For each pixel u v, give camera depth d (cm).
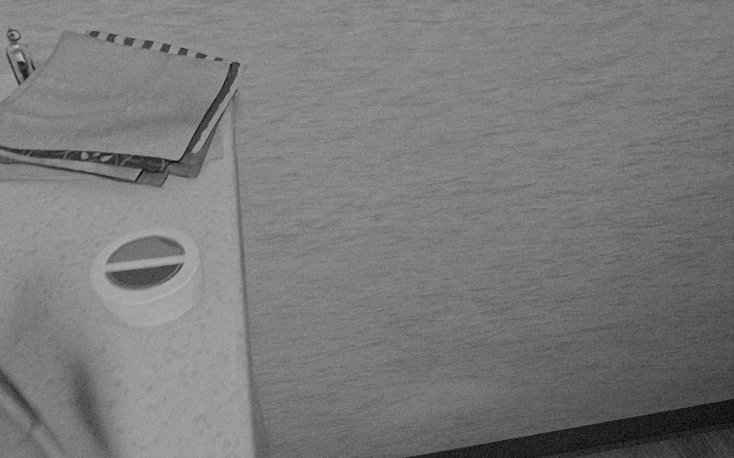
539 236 70.6
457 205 64.4
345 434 95.9
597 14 51.4
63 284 27.3
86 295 26.8
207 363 24.0
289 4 45.8
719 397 113.7
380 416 93.9
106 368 23.8
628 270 78.9
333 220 62.5
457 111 55.8
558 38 52.3
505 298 78.1
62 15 43.3
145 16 44.4
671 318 89.7
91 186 32.9
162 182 32.5
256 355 76.6
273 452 95.6
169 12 44.5
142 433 21.7
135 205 31.7
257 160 55.4
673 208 71.7
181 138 33.7
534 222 68.7
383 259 68.3
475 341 84.0
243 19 46.0
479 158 60.3
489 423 102.9
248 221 60.4
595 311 84.4
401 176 60.1
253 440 22.0
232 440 21.5
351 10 47.1
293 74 50.0
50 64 37.8
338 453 100.1
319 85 51.2
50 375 23.6
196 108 36.1
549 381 96.4
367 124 54.9
